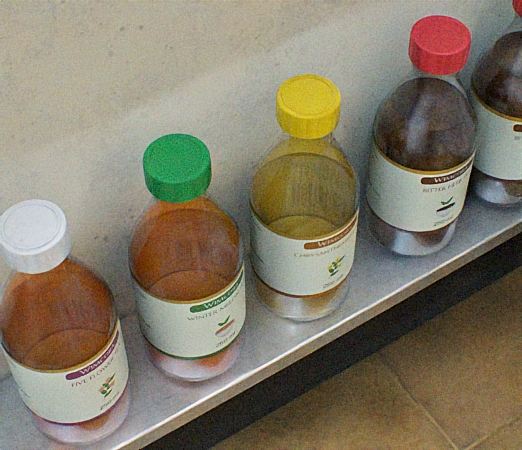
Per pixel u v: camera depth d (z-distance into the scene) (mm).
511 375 769
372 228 695
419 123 613
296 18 564
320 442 736
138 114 544
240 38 549
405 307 757
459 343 787
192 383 634
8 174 520
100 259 610
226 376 637
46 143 520
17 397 628
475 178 710
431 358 779
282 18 557
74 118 520
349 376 769
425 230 665
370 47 619
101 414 585
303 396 759
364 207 721
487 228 709
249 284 681
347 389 763
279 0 546
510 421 745
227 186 632
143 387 633
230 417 717
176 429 684
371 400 756
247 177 637
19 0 451
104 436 612
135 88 530
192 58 539
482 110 663
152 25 507
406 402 755
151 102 544
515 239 789
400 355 781
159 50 521
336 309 668
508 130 659
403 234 674
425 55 575
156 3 499
